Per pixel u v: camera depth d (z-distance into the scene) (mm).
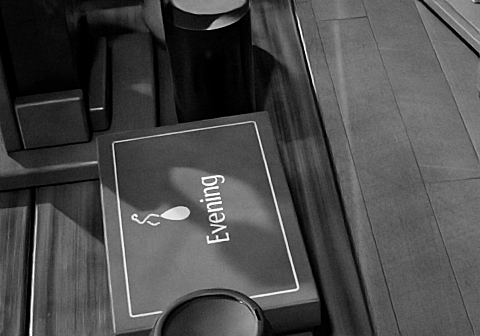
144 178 702
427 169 2236
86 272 727
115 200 686
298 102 866
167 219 674
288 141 830
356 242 2080
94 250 742
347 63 2504
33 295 711
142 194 691
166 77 889
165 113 854
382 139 2305
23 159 784
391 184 2202
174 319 558
